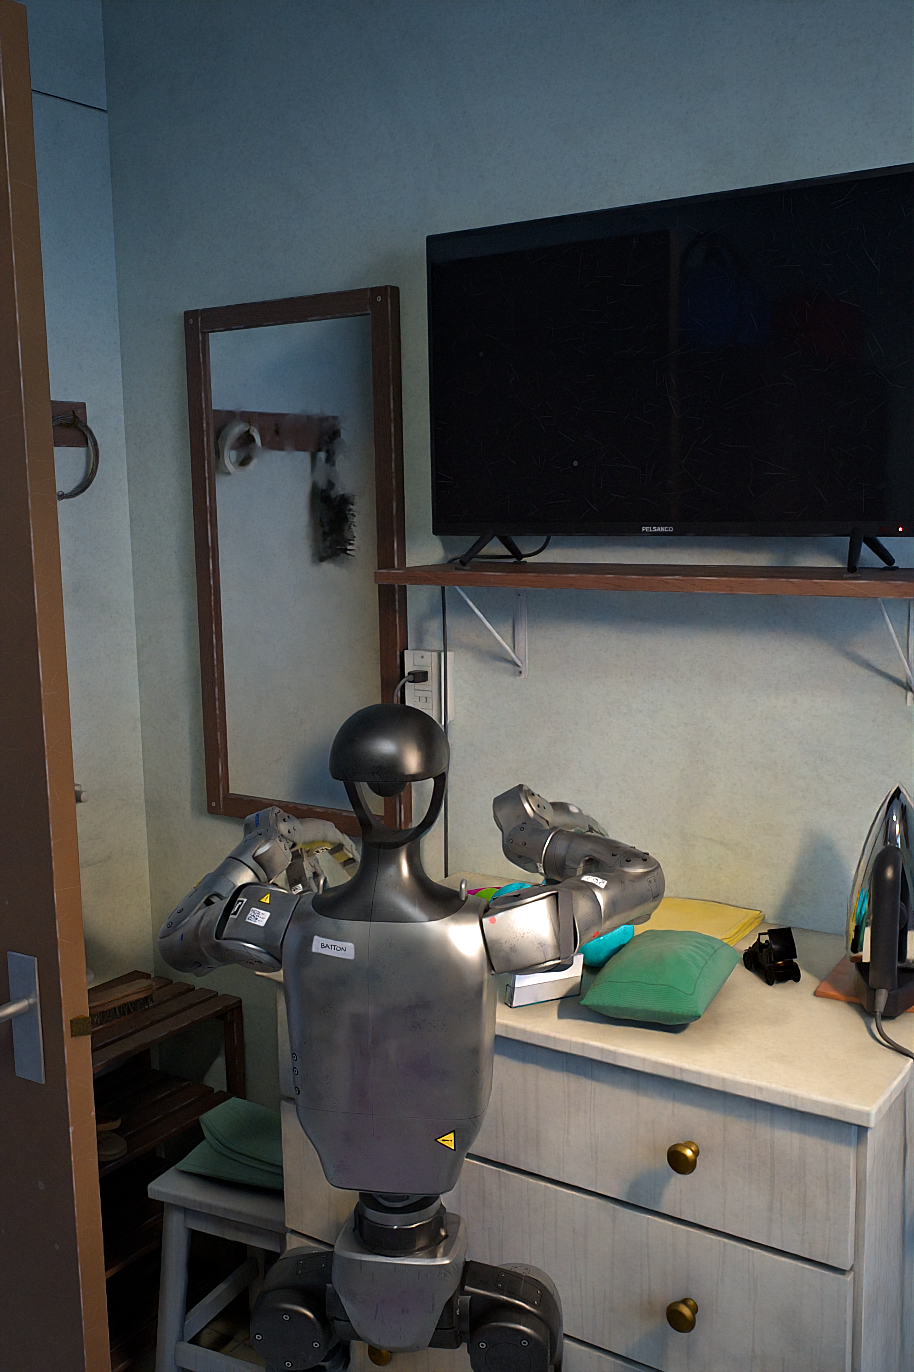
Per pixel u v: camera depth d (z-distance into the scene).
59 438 2.362
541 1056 1.551
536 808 1.576
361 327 2.146
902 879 1.561
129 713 2.561
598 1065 1.509
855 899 1.606
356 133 2.123
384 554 2.165
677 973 1.505
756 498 1.682
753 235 1.640
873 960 1.522
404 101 2.066
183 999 2.452
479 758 2.150
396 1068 1.305
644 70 1.842
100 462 2.462
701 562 1.891
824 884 1.852
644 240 1.721
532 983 1.595
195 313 2.326
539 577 1.765
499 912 1.309
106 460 2.473
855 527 1.618
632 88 1.856
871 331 1.576
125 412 2.497
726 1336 1.462
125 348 2.474
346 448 2.195
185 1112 2.398
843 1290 1.377
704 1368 1.483
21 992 1.422
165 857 2.596
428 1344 1.377
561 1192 1.561
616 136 1.878
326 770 2.312
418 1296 1.349
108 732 2.521
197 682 2.484
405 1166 1.326
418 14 2.031
